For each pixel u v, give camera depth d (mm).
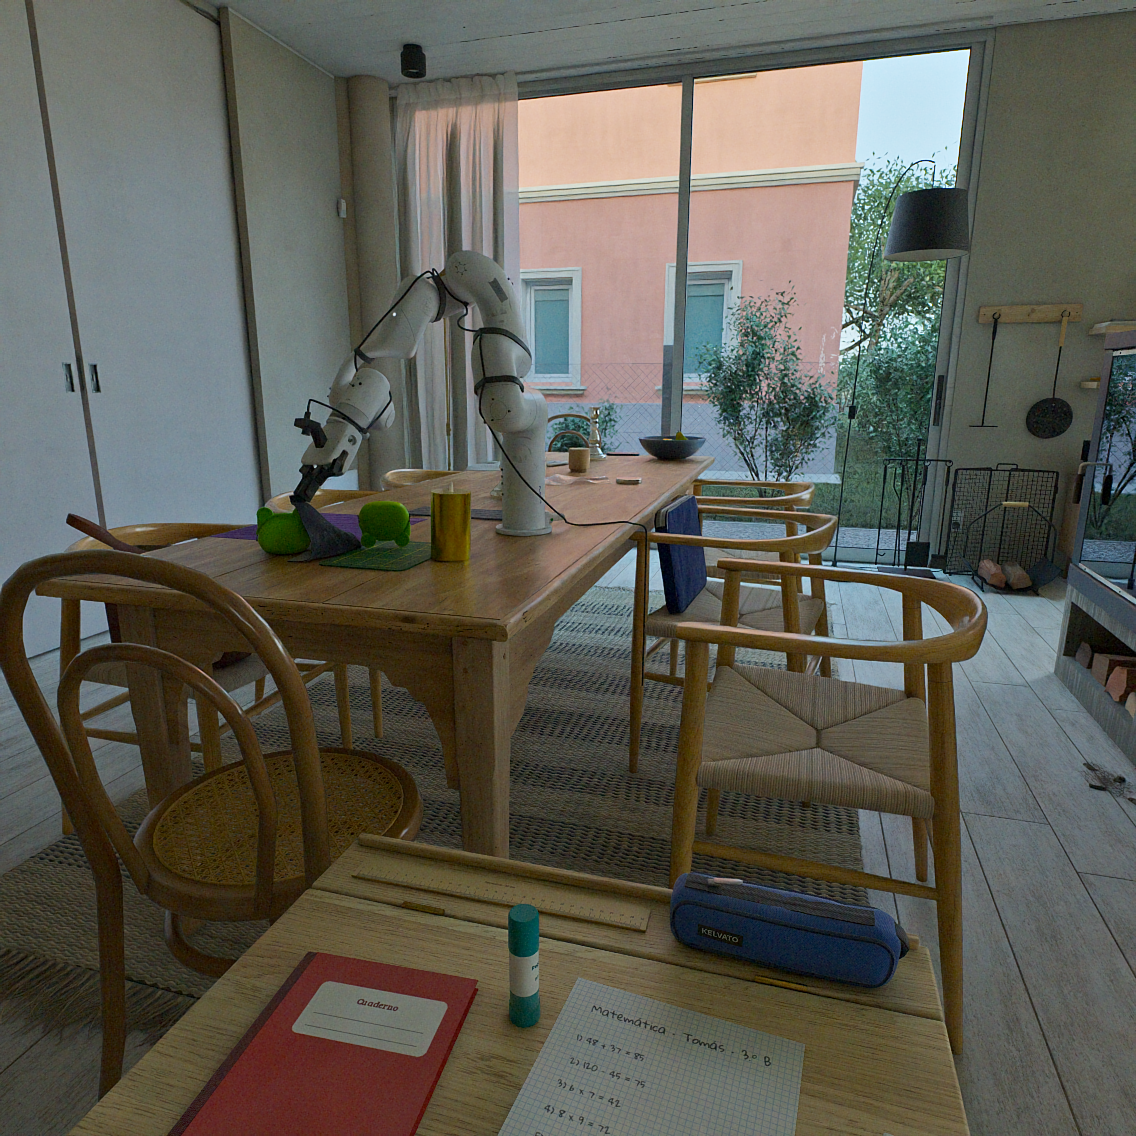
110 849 1026
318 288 4677
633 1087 569
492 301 1592
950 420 4507
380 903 772
